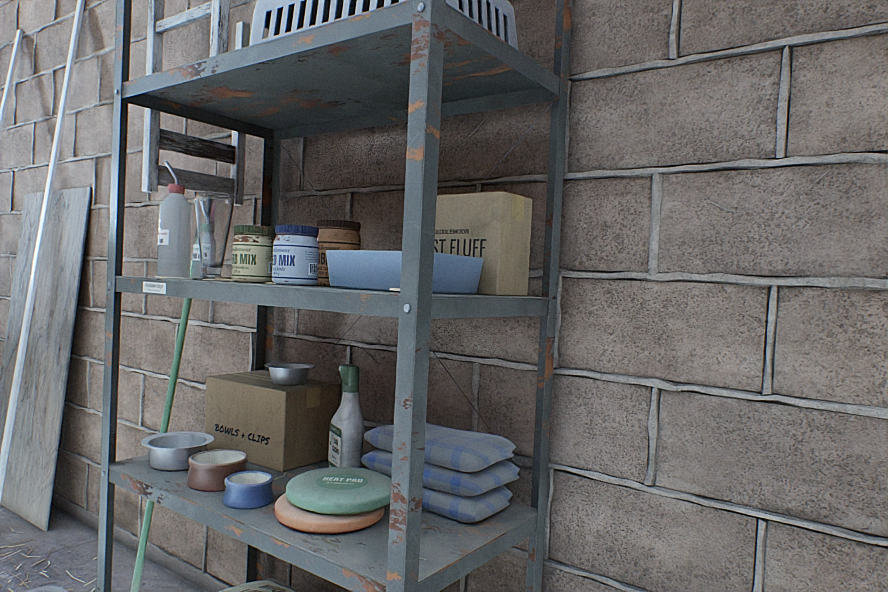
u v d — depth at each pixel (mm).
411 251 932
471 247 1244
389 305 960
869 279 1003
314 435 1552
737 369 1124
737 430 1123
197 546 2089
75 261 2530
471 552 1088
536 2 1365
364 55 1178
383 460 1310
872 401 1006
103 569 1465
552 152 1302
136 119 2340
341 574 1016
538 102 1318
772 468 1090
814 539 1052
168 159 2208
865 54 1015
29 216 2832
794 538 1070
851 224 1024
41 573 2118
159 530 2226
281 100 1509
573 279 1310
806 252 1062
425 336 945
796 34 1073
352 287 1137
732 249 1130
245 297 1167
